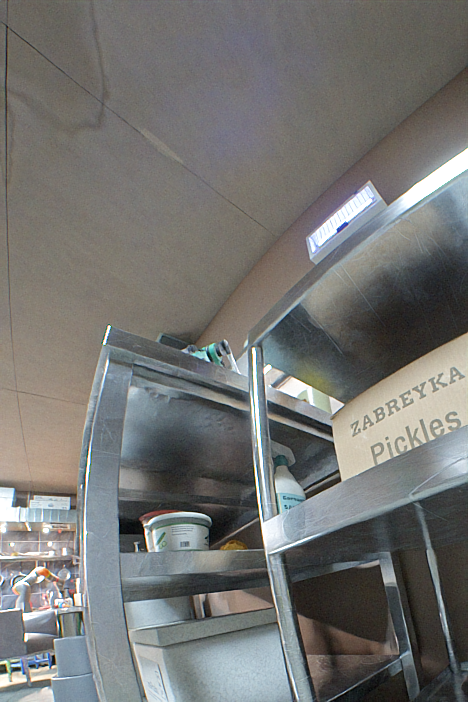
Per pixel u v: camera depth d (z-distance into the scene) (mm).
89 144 500
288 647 312
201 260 1279
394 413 348
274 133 700
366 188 733
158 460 653
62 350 1433
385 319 369
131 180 699
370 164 845
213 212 1007
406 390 337
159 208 879
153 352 327
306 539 287
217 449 697
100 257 985
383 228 224
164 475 737
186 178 787
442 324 392
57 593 3242
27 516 2669
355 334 391
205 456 712
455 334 418
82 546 543
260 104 573
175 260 1212
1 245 661
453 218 214
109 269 1078
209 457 724
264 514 332
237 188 917
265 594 1214
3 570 2712
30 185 524
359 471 385
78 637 1066
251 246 1296
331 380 495
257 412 352
